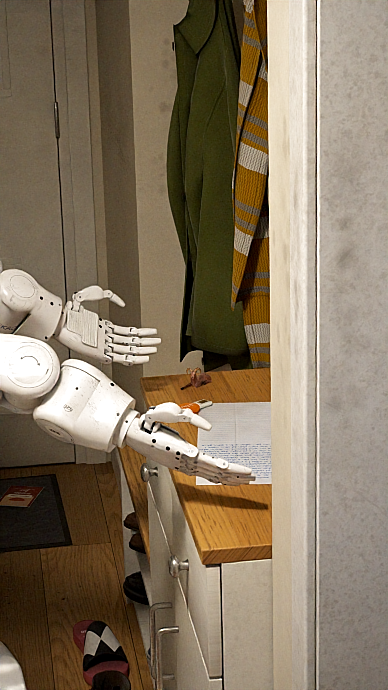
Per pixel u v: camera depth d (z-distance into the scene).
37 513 3.949
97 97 3.979
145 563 3.101
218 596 1.813
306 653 1.570
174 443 1.855
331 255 1.428
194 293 2.918
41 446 4.267
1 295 2.177
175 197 2.938
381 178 1.412
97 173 4.043
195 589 1.922
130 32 3.053
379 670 1.584
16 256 4.081
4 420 4.224
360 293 1.445
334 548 1.529
